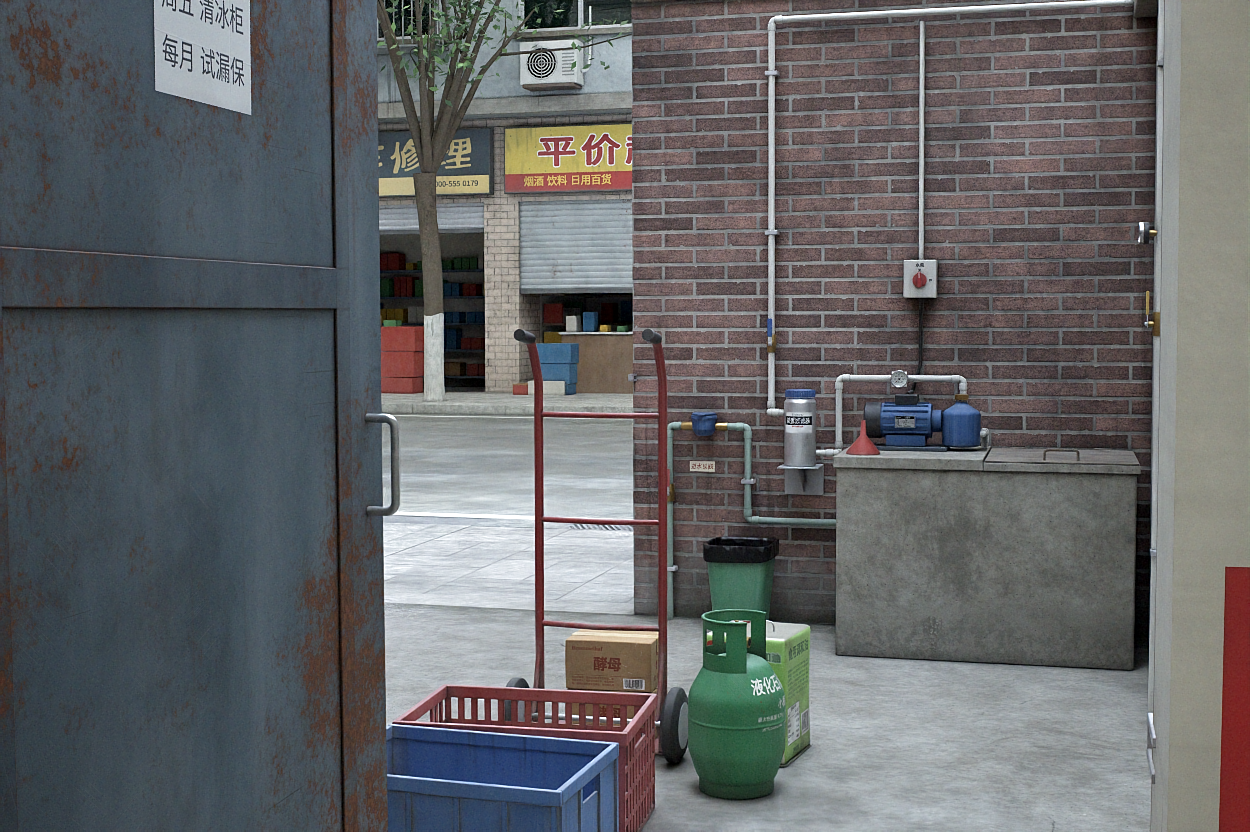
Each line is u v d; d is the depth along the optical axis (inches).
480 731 136.30
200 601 63.61
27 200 52.02
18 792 51.82
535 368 168.68
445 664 212.49
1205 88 30.58
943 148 230.17
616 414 166.90
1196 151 30.70
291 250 71.40
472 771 136.45
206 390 63.93
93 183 55.80
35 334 52.55
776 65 235.98
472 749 136.32
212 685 64.63
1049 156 226.25
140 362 59.01
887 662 212.58
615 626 168.09
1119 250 224.45
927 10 227.53
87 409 55.61
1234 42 30.39
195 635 63.24
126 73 57.80
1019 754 167.71
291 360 71.53
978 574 211.06
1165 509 33.85
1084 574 207.36
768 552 227.71
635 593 246.79
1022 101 226.79
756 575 228.16
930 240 231.47
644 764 145.35
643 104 241.79
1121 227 224.19
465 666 211.25
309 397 73.42
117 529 57.58
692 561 244.02
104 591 56.77
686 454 243.26
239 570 66.85
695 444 242.79
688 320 241.92
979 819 146.17
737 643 151.99
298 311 72.18
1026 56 226.27
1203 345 30.88
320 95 74.20
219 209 64.81
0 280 50.41
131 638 58.57
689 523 243.79
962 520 211.20
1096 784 156.74
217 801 65.10
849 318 235.32
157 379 60.21
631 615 246.54
